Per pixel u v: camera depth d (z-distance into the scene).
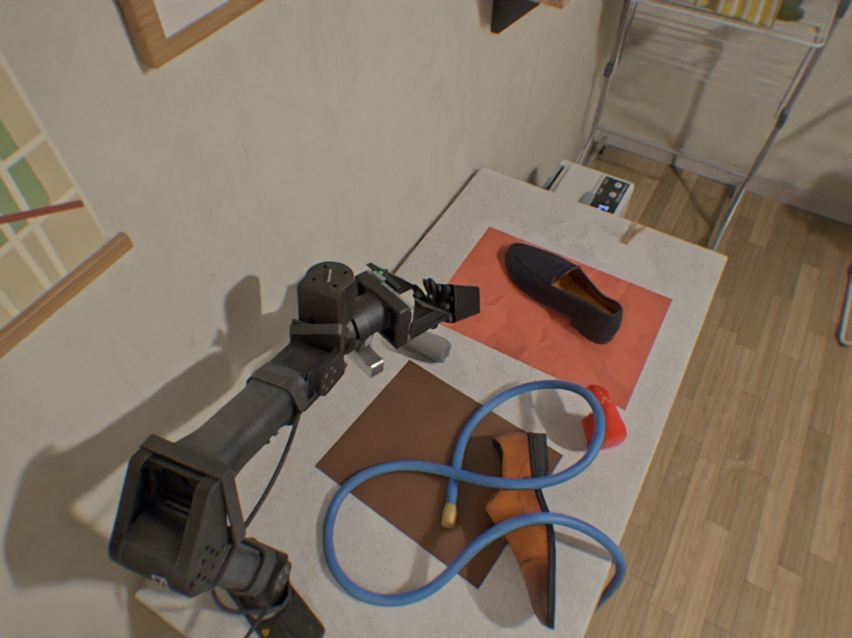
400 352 1.138
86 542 0.762
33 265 0.534
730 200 2.423
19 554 0.667
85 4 0.481
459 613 0.863
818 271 2.281
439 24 1.017
